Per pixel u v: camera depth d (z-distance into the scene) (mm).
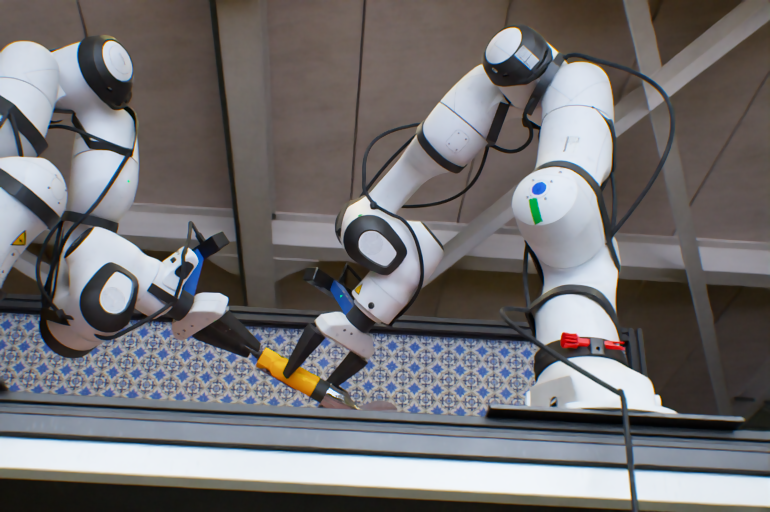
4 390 1105
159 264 1595
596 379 1103
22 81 1449
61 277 1601
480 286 5368
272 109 4139
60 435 1070
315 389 1742
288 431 1085
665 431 1121
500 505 1228
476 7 3599
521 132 4212
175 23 3724
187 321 1639
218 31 3456
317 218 4827
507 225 4838
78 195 1579
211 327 1688
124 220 4797
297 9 3639
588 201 1323
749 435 1124
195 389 2502
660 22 3631
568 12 3604
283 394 2508
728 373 6209
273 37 3770
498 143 4283
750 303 5424
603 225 1368
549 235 1314
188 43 3815
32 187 1313
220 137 4316
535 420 1120
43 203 1323
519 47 1507
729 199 4582
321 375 2541
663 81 3603
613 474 1089
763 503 1081
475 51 3796
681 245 4488
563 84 1477
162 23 3726
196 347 2564
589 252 1358
